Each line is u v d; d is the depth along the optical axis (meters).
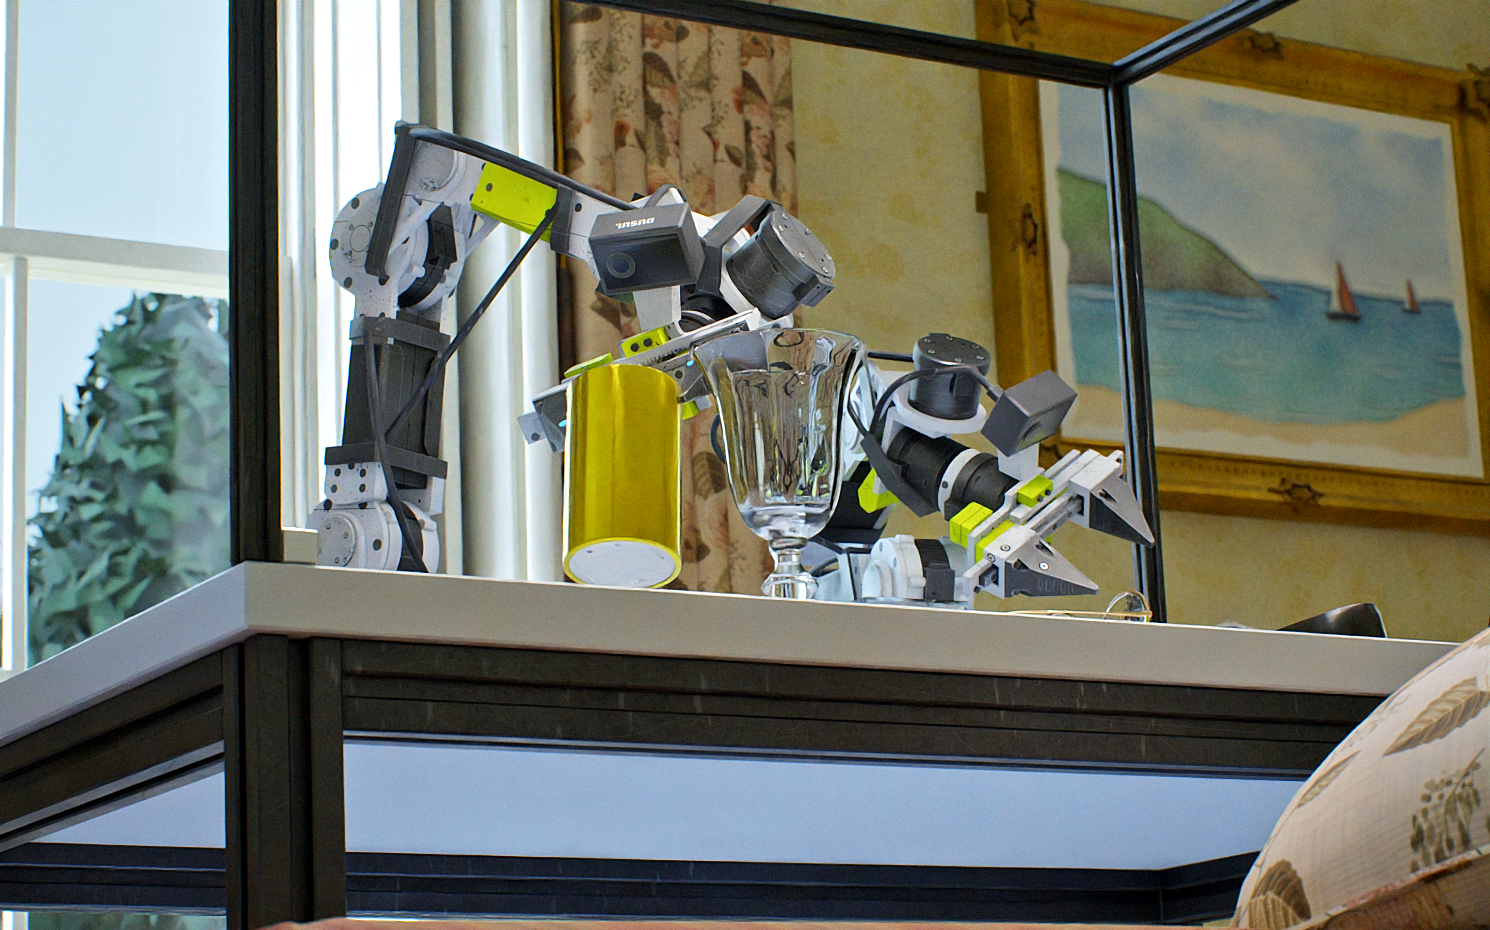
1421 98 5.135
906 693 1.841
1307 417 4.885
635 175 4.205
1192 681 1.933
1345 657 1.994
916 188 4.649
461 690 1.716
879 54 4.666
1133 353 3.094
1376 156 5.066
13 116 4.529
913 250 4.623
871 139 4.628
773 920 2.743
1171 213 4.838
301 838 1.654
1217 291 4.850
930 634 1.846
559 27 4.216
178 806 2.269
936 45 3.060
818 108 4.595
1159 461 4.726
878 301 4.576
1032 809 2.478
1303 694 1.985
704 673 1.779
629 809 2.377
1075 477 2.727
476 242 2.577
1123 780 2.341
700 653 1.770
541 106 4.184
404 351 2.541
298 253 4.608
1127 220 3.125
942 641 1.849
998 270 4.665
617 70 4.227
